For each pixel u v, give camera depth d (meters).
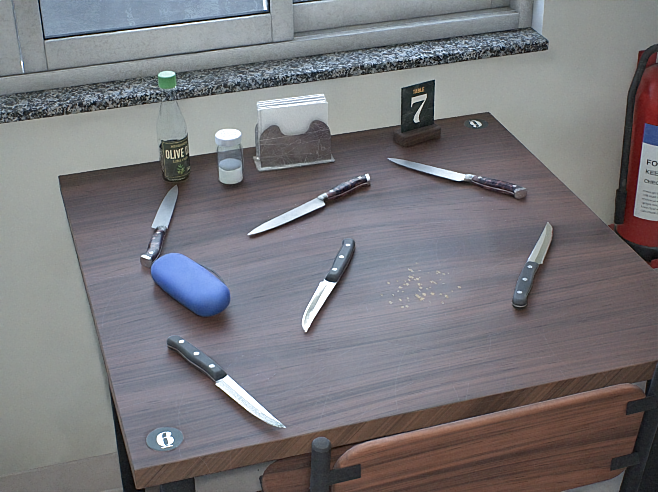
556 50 2.308
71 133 2.104
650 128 2.286
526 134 2.381
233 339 1.642
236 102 2.166
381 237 1.873
